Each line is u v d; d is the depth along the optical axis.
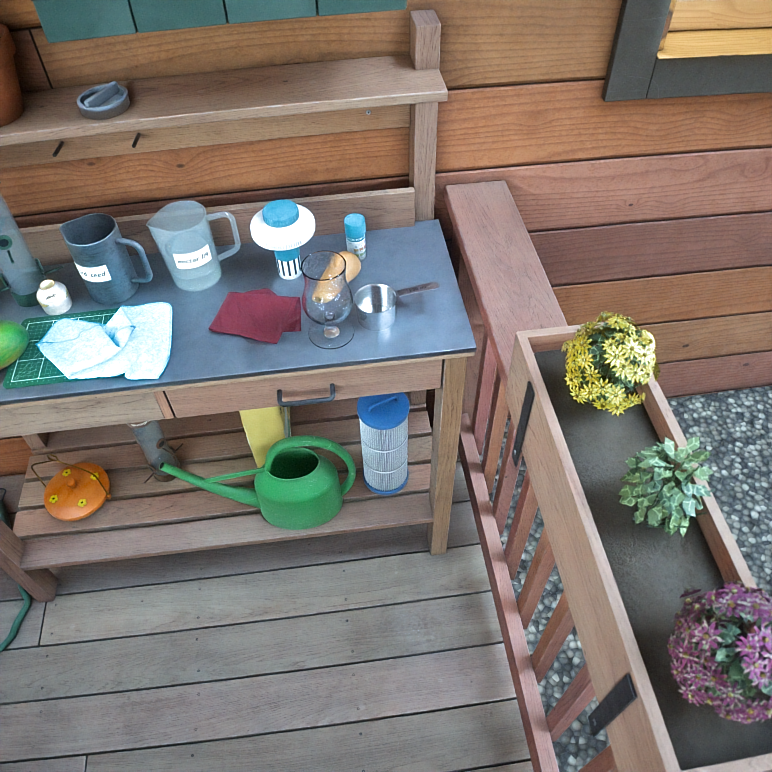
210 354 1.227
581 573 0.804
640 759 0.672
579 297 1.820
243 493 1.678
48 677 1.705
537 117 1.387
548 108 1.374
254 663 1.724
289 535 1.716
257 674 1.707
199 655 1.739
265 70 1.219
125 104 1.133
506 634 1.608
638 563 0.783
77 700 1.668
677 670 0.640
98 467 1.804
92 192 1.387
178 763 1.573
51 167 1.331
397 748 1.587
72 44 1.155
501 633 1.759
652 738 0.637
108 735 1.614
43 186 1.360
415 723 1.622
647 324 1.942
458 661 1.715
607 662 0.744
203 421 1.956
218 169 1.387
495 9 1.206
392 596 1.832
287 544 1.939
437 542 1.843
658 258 1.743
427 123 1.289
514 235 1.365
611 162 1.496
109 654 1.743
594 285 1.791
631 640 0.692
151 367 1.201
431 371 1.279
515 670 1.548
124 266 1.285
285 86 1.176
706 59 1.304
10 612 1.819
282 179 1.426
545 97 1.354
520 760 1.567
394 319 1.265
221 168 1.387
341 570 1.884
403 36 1.225
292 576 1.876
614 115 1.404
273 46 1.209
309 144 1.371
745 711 0.611
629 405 0.857
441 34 1.230
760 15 1.351
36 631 1.784
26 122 1.128
